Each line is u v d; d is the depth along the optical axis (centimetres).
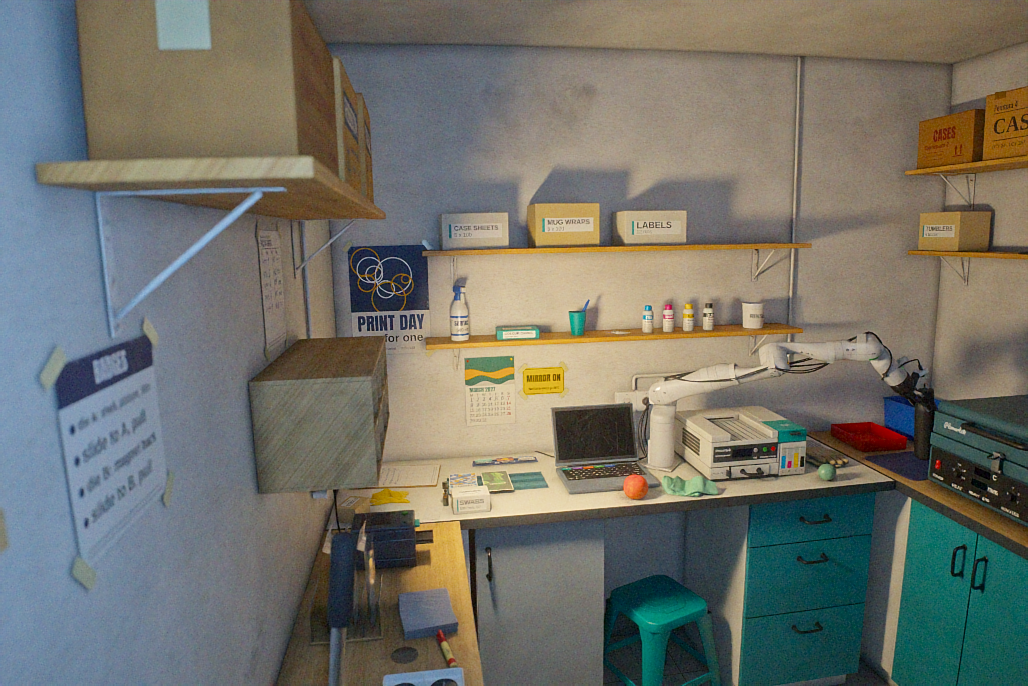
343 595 73.4
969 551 201.3
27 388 52.5
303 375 126.2
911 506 227.0
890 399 284.6
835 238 273.8
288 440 124.0
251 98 61.3
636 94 251.9
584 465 246.1
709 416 253.3
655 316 267.4
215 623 95.8
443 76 240.4
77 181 54.9
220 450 103.2
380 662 135.3
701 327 266.0
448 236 230.3
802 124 263.7
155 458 77.2
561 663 223.5
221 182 60.1
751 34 230.3
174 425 84.5
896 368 216.2
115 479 66.6
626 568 283.9
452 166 246.1
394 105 239.5
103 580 63.4
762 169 264.2
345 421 125.1
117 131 60.2
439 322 254.7
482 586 214.5
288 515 150.6
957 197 271.8
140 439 73.2
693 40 237.6
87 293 63.3
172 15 59.2
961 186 269.3
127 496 69.2
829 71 261.9
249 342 123.9
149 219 79.1
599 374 267.8
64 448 57.3
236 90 61.0
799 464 234.8
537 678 223.1
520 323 259.5
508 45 241.1
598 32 227.1
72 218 60.8
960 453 207.7
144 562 73.1
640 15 209.5
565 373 265.6
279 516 141.5
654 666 223.8
